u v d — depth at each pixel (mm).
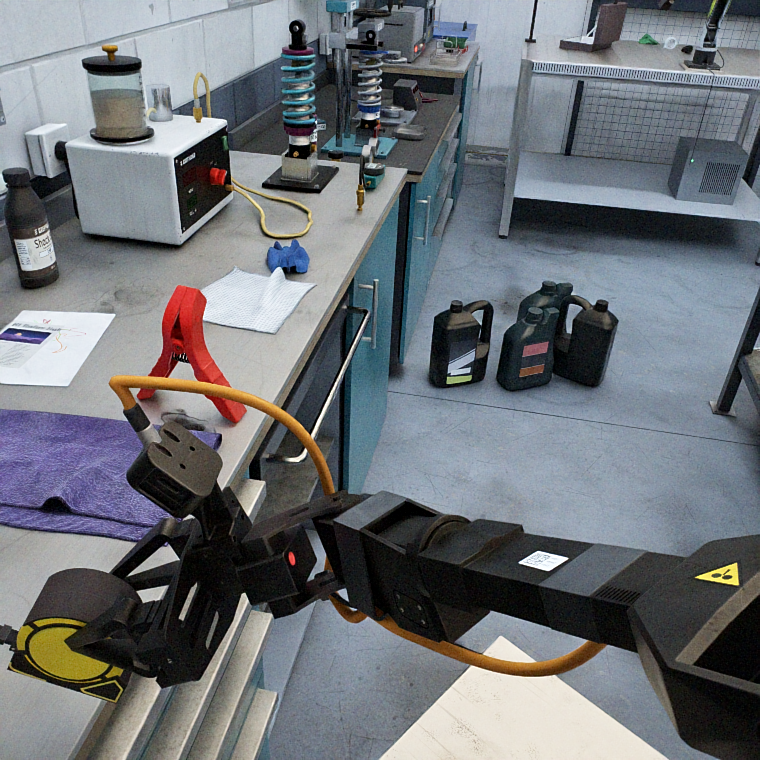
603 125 4830
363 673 1634
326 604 1793
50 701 590
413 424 2448
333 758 1466
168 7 1807
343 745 1490
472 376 2652
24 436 874
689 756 1504
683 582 255
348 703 1570
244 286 1254
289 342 1100
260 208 1542
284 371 1030
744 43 4424
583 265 3668
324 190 1713
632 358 2893
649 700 1609
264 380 1008
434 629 387
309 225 1500
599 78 3420
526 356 2571
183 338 875
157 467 423
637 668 1678
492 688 681
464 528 382
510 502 2140
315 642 1698
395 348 2574
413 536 393
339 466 1745
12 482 805
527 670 383
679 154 3926
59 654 505
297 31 1565
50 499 787
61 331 1094
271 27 2531
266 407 444
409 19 3165
